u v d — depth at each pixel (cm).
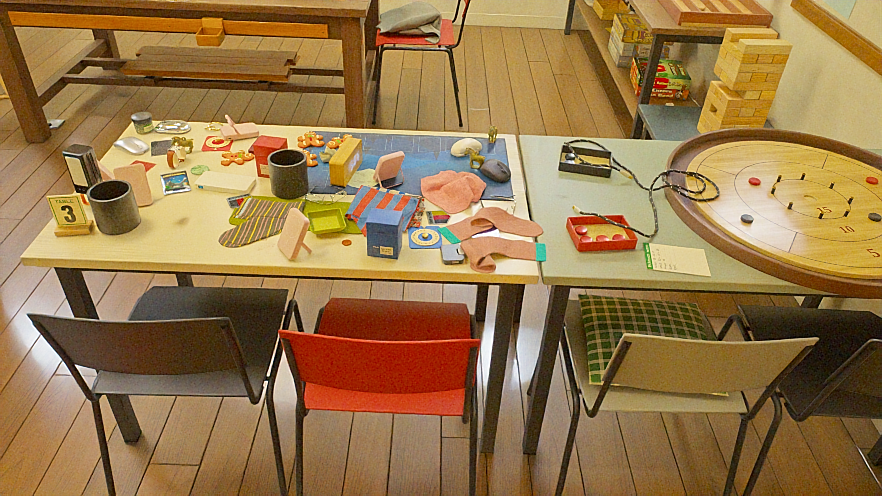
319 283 262.0
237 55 372.0
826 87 250.8
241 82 361.7
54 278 258.3
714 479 198.0
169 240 159.4
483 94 409.0
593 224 170.6
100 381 160.7
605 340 172.8
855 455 206.8
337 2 300.7
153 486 189.1
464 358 134.0
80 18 300.6
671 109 296.6
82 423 205.2
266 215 167.1
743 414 161.0
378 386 140.4
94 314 171.9
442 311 185.7
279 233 163.4
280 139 180.6
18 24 302.6
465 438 206.3
